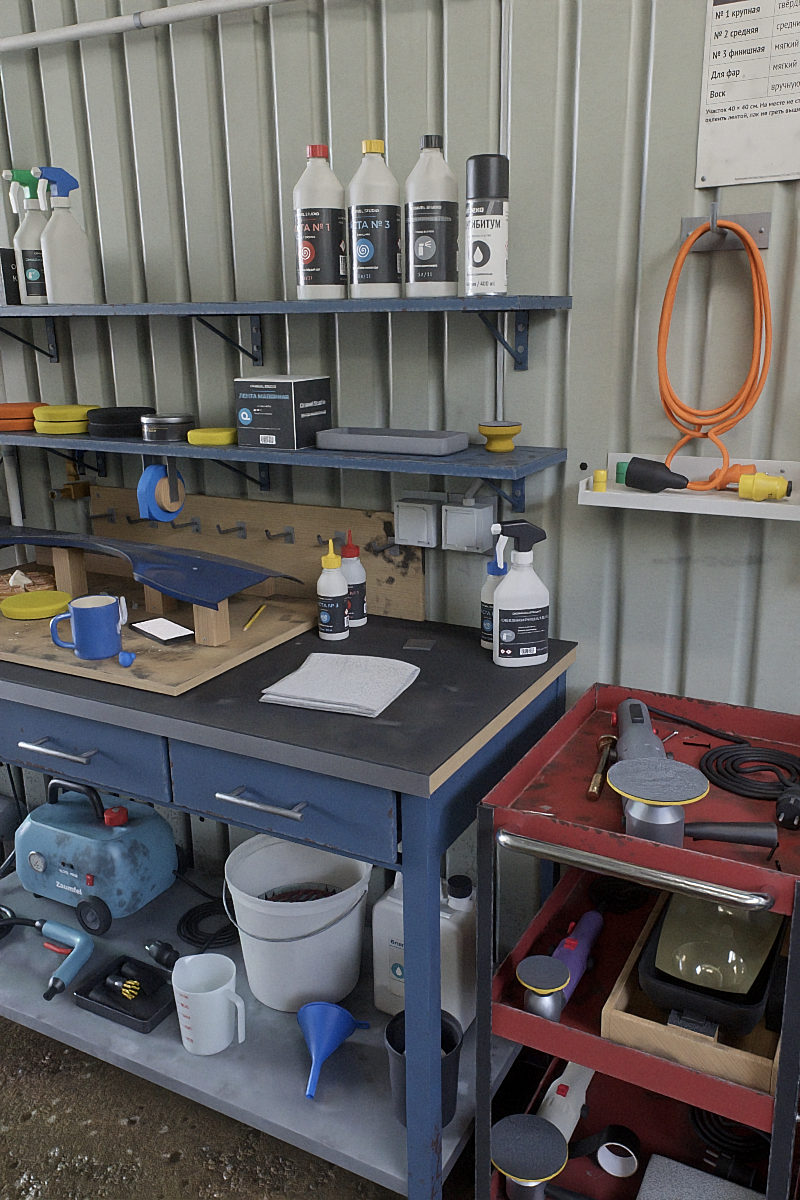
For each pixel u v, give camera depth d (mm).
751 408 1524
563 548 1773
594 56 1546
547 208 1637
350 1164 1609
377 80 1732
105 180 2048
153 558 1819
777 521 1588
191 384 2090
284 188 1857
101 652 1677
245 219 1914
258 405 1755
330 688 1564
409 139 1718
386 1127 1658
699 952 1374
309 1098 1719
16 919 2193
